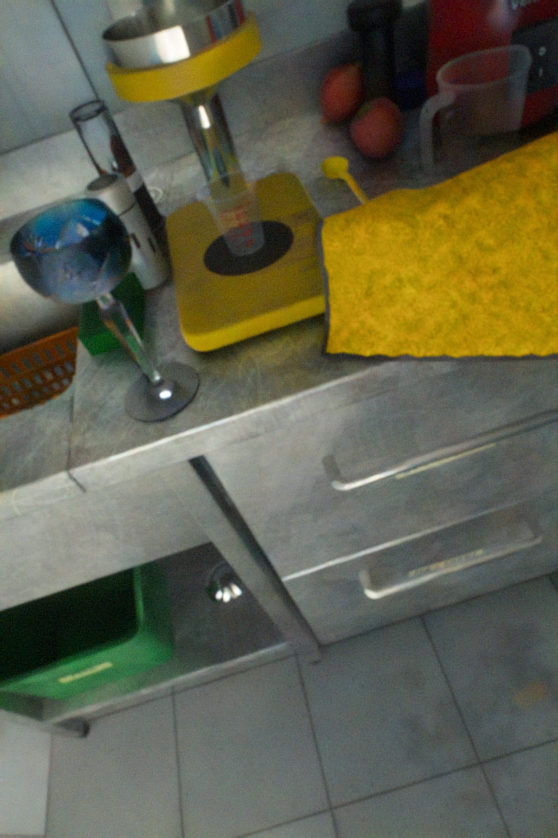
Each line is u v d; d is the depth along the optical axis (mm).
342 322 497
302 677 1153
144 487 575
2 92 790
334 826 977
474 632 1128
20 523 573
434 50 651
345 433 564
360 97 784
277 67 827
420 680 1095
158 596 1056
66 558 643
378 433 577
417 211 436
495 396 575
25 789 1067
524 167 438
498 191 436
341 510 680
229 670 1198
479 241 446
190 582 1151
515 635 1106
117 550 655
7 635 1003
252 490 603
